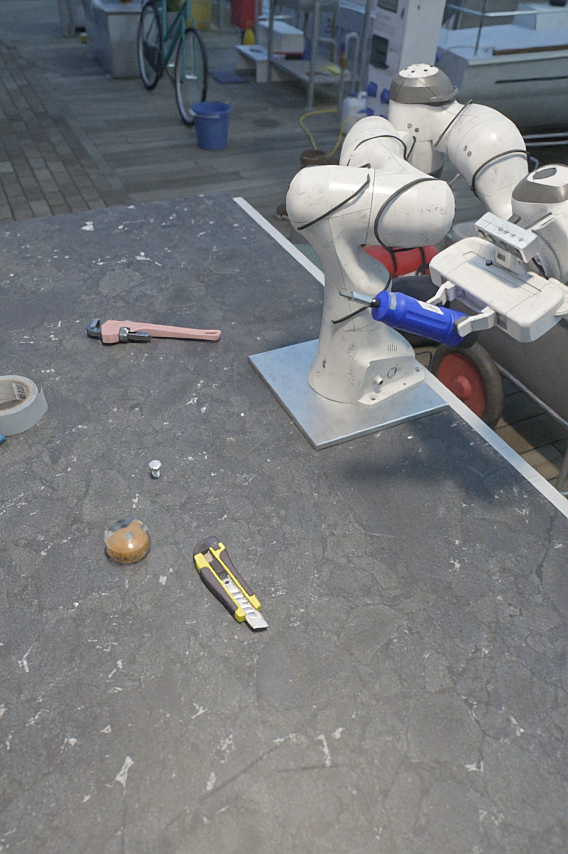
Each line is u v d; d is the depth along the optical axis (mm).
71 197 3897
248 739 720
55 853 630
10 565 877
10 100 5295
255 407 1154
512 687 781
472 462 1074
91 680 762
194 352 1272
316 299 1448
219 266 1542
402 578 893
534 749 727
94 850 633
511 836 660
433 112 1128
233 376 1220
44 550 899
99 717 730
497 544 946
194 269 1525
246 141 4814
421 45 3981
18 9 8155
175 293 1438
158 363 1239
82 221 1689
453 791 690
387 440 1105
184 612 836
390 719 745
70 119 5000
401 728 738
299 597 862
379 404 1153
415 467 1059
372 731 733
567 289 783
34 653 784
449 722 745
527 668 801
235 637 813
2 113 5032
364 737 728
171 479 1012
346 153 1055
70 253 1554
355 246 987
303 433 1102
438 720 747
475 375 2257
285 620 835
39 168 4224
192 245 1617
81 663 777
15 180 4055
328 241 974
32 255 1537
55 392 1158
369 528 957
